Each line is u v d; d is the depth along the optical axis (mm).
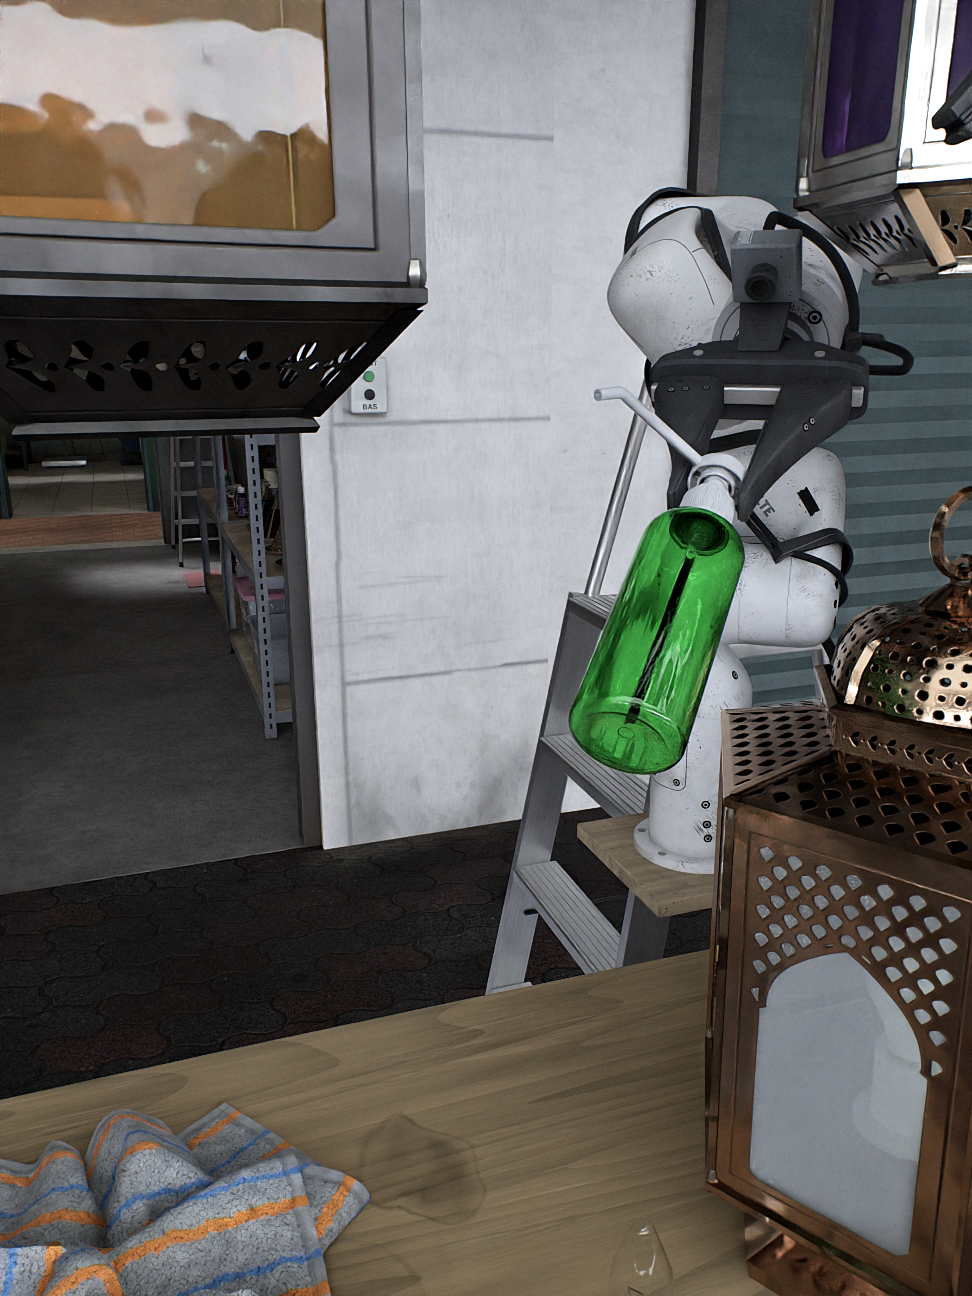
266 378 330
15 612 5523
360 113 306
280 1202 632
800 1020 534
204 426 335
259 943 2464
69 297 287
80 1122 745
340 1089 773
